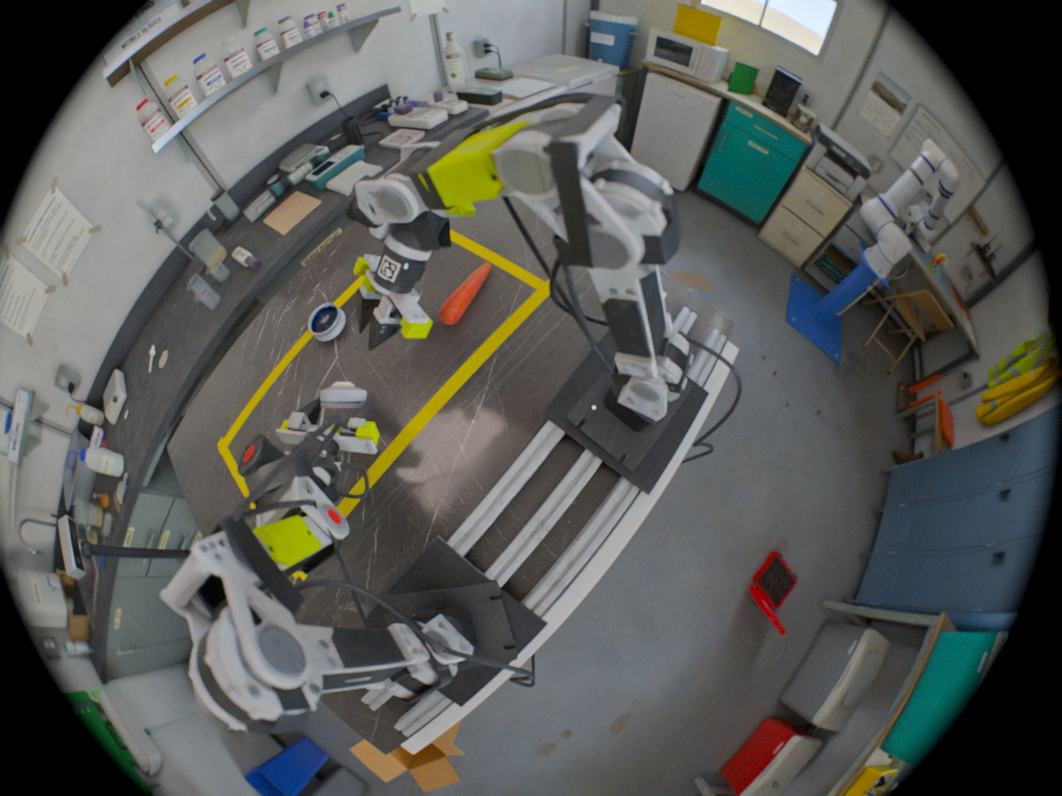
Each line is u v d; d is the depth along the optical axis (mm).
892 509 984
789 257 1726
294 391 554
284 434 394
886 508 1038
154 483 594
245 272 664
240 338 608
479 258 635
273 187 719
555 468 495
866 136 792
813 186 1177
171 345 608
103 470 403
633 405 403
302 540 235
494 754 906
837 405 1386
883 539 948
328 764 802
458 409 531
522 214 678
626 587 1182
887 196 707
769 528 1210
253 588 138
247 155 703
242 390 561
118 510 439
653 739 889
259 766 467
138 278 568
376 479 496
